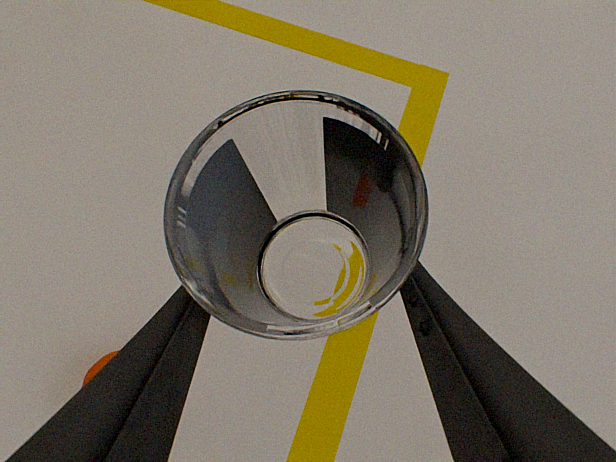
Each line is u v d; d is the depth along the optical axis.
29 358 0.330
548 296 0.379
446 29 0.490
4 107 0.411
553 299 0.378
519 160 0.431
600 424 0.342
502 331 0.365
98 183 0.389
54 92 0.421
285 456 0.318
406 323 0.361
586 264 0.393
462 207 0.406
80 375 0.328
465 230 0.397
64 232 0.369
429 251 0.387
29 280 0.352
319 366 0.343
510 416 0.053
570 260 0.394
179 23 0.465
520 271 0.386
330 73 0.455
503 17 0.504
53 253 0.362
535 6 0.515
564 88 0.470
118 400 0.058
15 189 0.381
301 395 0.334
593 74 0.481
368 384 0.341
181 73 0.441
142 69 0.439
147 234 0.374
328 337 0.352
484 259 0.388
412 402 0.338
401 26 0.487
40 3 0.462
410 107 0.445
